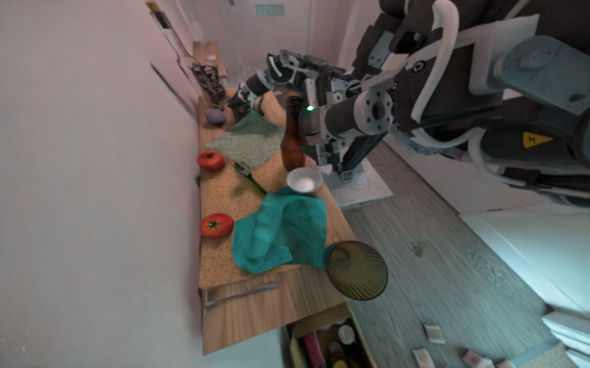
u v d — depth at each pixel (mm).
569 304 787
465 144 151
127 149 224
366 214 1140
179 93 475
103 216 166
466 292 880
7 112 126
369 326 785
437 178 1223
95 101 202
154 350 169
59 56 179
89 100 195
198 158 342
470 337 772
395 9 283
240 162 398
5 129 122
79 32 215
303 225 306
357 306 829
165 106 369
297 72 380
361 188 765
